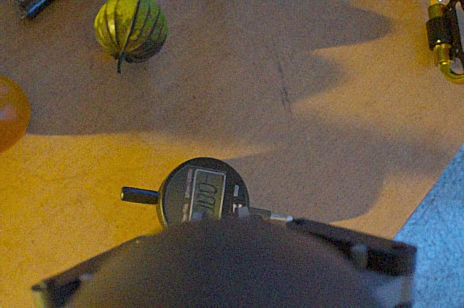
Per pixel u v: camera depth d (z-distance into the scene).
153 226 0.261
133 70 0.244
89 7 0.229
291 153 0.283
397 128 0.308
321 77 0.282
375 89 0.297
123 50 0.214
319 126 0.286
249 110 0.269
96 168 0.246
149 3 0.201
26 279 0.242
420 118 0.314
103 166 0.247
